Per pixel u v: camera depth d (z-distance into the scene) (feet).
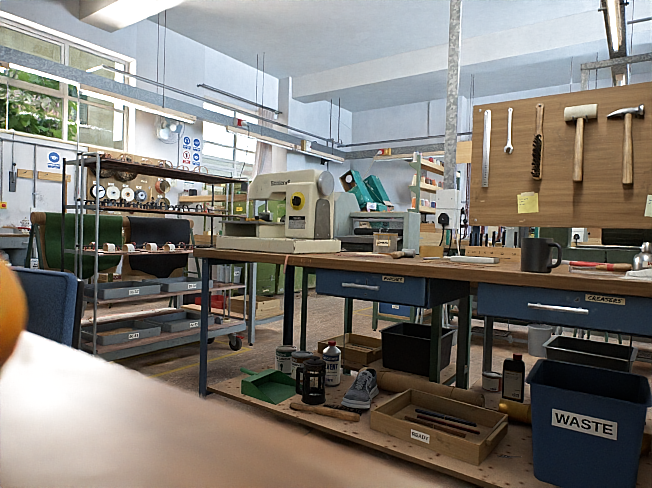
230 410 0.590
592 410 4.095
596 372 4.929
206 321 6.508
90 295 9.062
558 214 5.660
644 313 3.457
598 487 4.112
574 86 26.249
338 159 29.248
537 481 4.392
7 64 13.837
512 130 5.978
